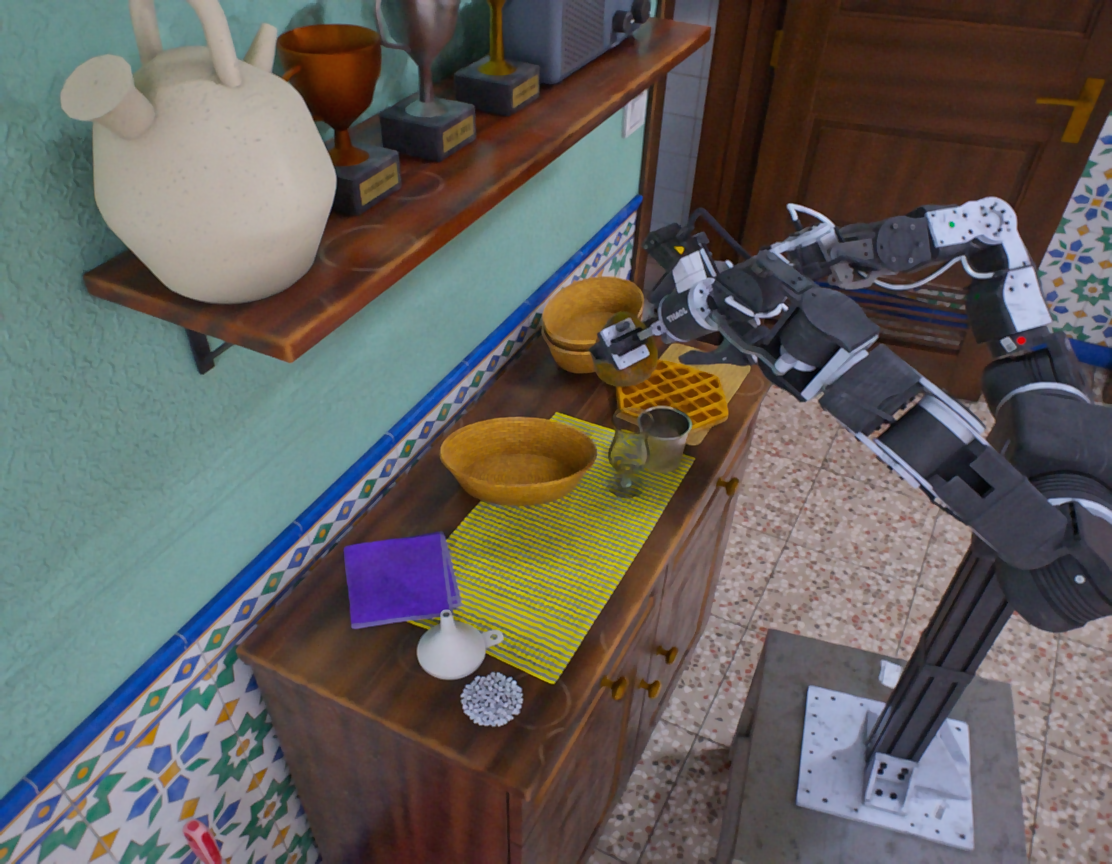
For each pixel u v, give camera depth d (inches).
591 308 62.91
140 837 43.11
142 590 37.26
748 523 97.32
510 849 44.49
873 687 61.08
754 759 56.97
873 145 96.85
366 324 45.23
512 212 55.20
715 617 87.68
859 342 31.93
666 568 53.13
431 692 41.87
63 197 27.90
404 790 46.09
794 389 34.17
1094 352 118.93
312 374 42.63
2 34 24.56
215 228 24.79
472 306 54.77
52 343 29.35
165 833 44.88
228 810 49.61
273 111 24.82
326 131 37.63
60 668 34.63
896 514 98.57
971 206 42.37
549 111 40.35
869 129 96.17
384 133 36.43
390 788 46.85
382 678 42.42
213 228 24.78
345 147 32.34
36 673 33.62
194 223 24.64
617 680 46.69
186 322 28.17
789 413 111.72
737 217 109.35
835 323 32.15
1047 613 33.36
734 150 103.81
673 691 76.90
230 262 25.91
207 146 23.83
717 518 65.89
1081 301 116.04
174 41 29.52
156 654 39.26
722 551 73.57
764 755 57.18
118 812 40.94
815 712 59.14
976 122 92.07
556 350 57.59
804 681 61.39
